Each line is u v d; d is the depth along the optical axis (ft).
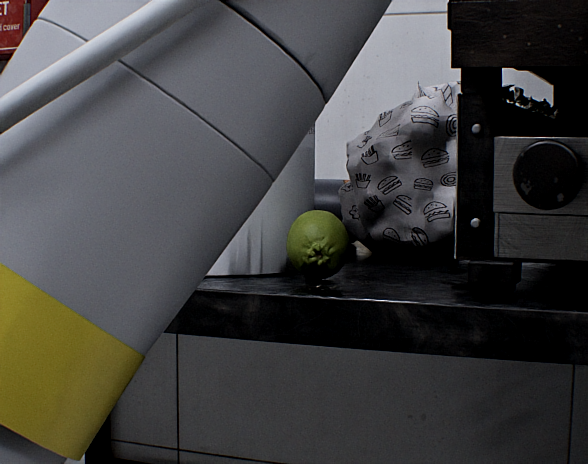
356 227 3.733
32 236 0.882
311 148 3.241
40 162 0.886
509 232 2.629
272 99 0.936
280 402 5.221
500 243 2.640
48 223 0.883
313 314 2.618
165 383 5.485
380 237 3.638
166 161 0.900
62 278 0.890
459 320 2.467
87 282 0.897
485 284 2.654
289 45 0.925
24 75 0.923
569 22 2.420
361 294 2.659
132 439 5.598
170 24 0.868
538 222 2.597
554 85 4.420
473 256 2.671
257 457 5.296
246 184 0.966
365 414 5.042
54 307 0.890
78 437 0.932
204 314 2.744
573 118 4.398
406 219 3.556
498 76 2.646
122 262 0.907
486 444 4.806
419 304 2.505
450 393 4.861
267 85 0.927
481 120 2.637
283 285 2.842
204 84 0.898
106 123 0.885
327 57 0.966
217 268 3.030
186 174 0.911
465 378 4.827
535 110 3.658
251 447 5.306
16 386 0.880
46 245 0.884
